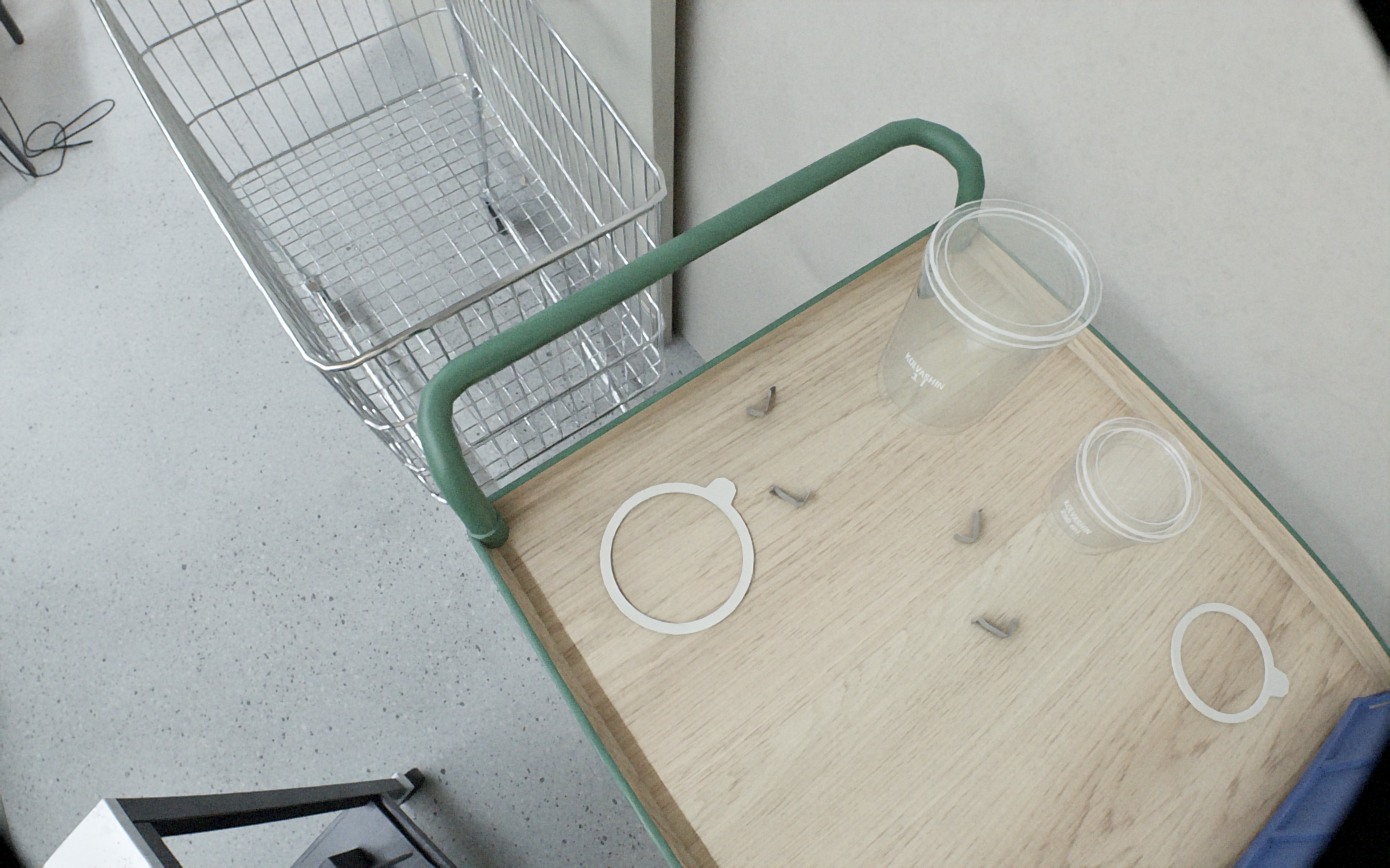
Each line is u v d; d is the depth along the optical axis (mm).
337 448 1471
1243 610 460
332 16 2180
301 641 1286
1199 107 437
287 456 1461
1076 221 579
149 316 1631
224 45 2129
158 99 858
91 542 1366
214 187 810
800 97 806
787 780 418
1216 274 491
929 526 493
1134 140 493
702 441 523
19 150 1796
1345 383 437
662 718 435
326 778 1175
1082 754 421
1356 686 429
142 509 1402
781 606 467
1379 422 424
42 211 1808
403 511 1407
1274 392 493
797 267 1018
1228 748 418
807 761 423
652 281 483
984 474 511
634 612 463
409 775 1129
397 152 1875
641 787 416
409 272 1685
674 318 1591
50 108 2026
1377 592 476
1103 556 481
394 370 1559
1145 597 467
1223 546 483
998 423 530
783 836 403
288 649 1278
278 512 1404
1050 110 542
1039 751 423
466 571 1352
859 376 549
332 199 1798
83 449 1465
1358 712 401
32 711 1199
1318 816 349
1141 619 460
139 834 479
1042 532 490
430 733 1215
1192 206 480
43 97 2057
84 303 1652
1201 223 481
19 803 1111
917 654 452
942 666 449
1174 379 572
